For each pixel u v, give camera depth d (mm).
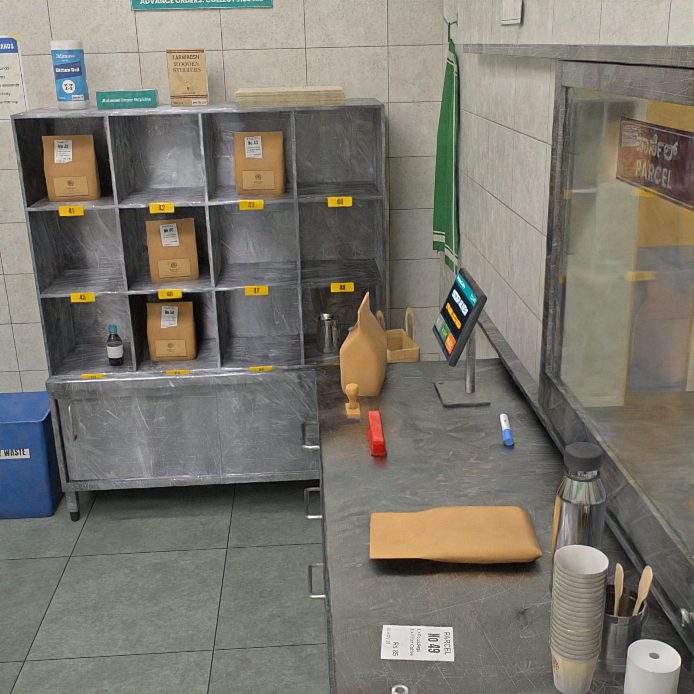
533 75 1980
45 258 3100
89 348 3394
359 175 3300
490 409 1985
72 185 2996
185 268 3123
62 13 3067
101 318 3426
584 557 1104
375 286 3413
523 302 2157
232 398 3183
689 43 1191
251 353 3295
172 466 3284
